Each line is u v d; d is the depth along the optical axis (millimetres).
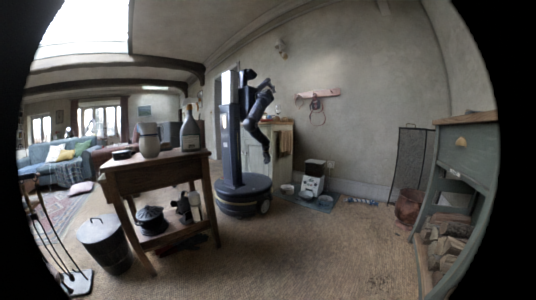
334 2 963
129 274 350
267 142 1067
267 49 1823
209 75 3207
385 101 929
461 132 174
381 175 1028
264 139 1005
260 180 1209
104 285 208
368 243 591
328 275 462
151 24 1340
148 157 465
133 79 3053
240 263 597
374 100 1007
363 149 1151
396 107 861
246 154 1741
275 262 600
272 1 1327
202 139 3574
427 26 372
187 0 1113
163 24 1450
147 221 492
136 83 3155
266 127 1454
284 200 1322
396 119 879
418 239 367
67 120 2019
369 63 955
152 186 460
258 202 1045
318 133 1493
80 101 2355
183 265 530
